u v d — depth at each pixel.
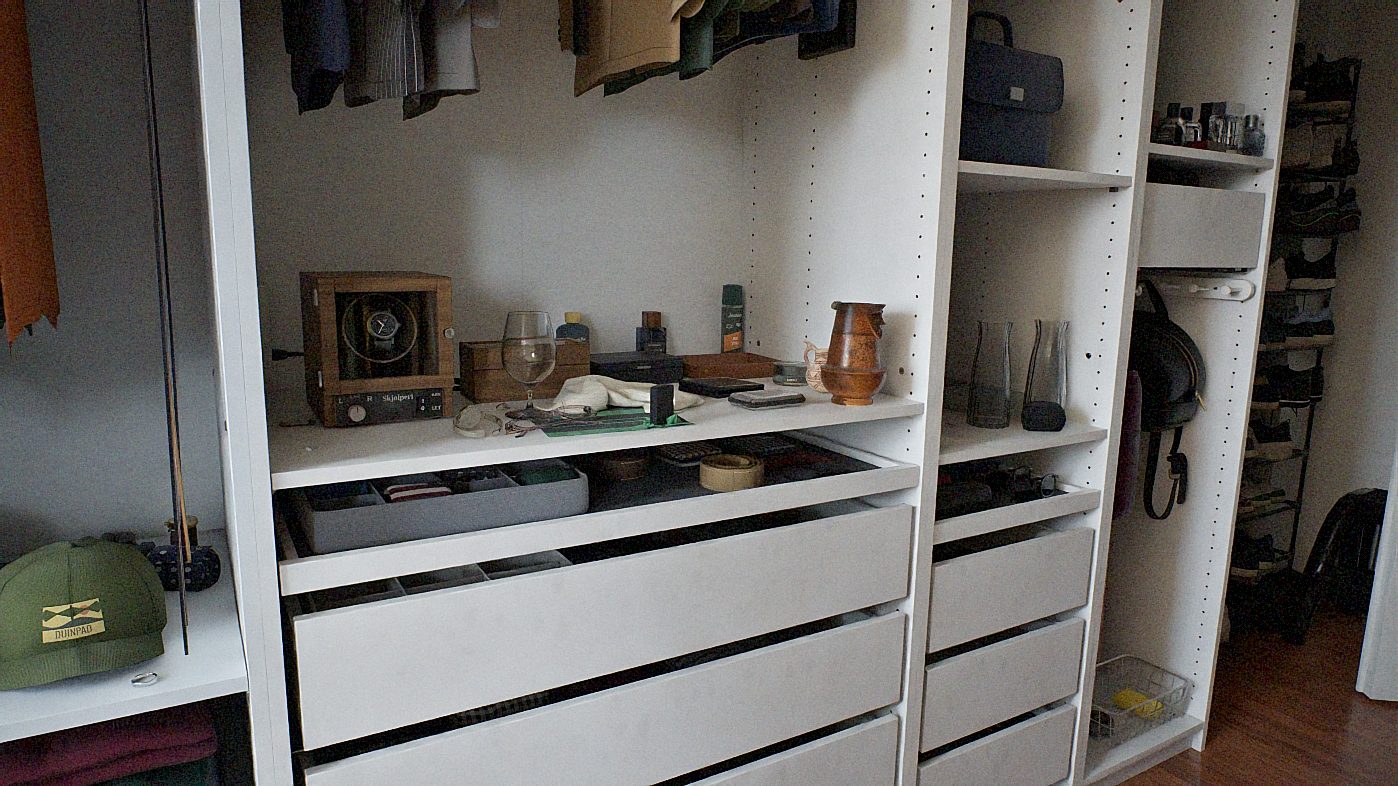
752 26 1.409
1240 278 1.922
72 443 1.293
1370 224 2.804
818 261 1.623
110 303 1.291
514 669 1.110
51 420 1.275
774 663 1.335
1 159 0.857
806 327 1.669
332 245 1.437
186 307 1.343
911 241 1.413
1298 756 2.059
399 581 1.276
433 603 1.041
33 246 1.018
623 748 1.216
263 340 1.287
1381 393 2.812
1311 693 2.356
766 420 1.254
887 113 1.439
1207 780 1.963
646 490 1.315
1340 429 2.923
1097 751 1.936
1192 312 2.021
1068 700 1.804
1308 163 2.360
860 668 1.433
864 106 1.485
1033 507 1.600
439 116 1.492
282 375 1.429
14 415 1.251
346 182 1.433
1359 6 2.767
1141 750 1.941
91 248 1.268
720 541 1.250
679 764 1.271
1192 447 2.044
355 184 1.440
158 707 0.905
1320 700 2.319
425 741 1.071
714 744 1.299
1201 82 1.962
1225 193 1.779
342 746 1.197
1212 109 1.785
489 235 1.568
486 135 1.538
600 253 1.685
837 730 1.625
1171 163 1.809
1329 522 2.627
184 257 1.331
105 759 0.917
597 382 1.302
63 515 1.301
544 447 1.084
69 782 0.906
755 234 1.793
